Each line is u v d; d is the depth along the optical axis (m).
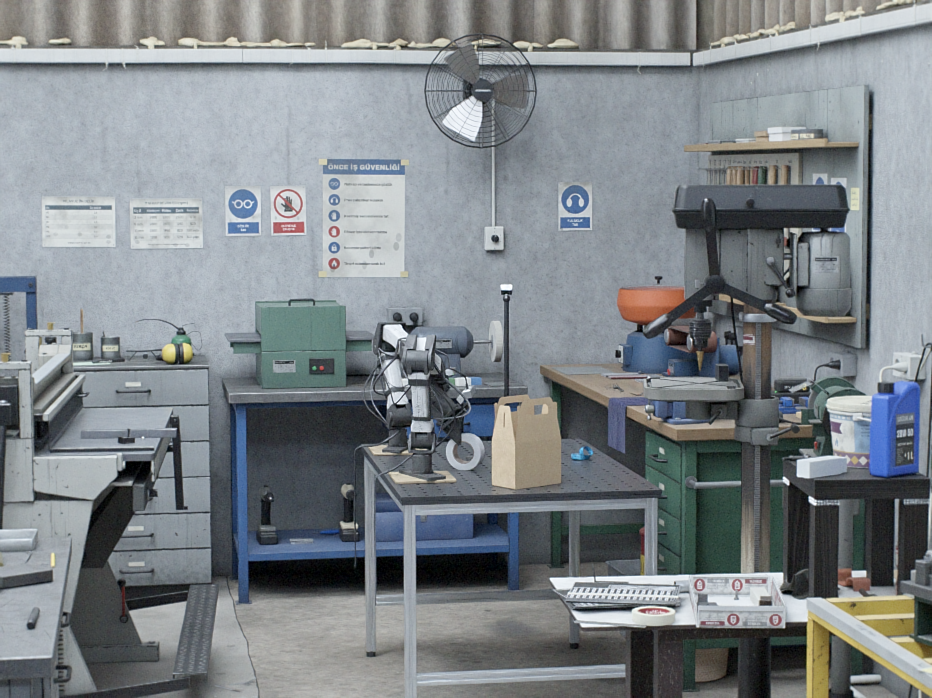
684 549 6.575
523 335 8.658
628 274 8.711
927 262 6.225
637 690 5.254
